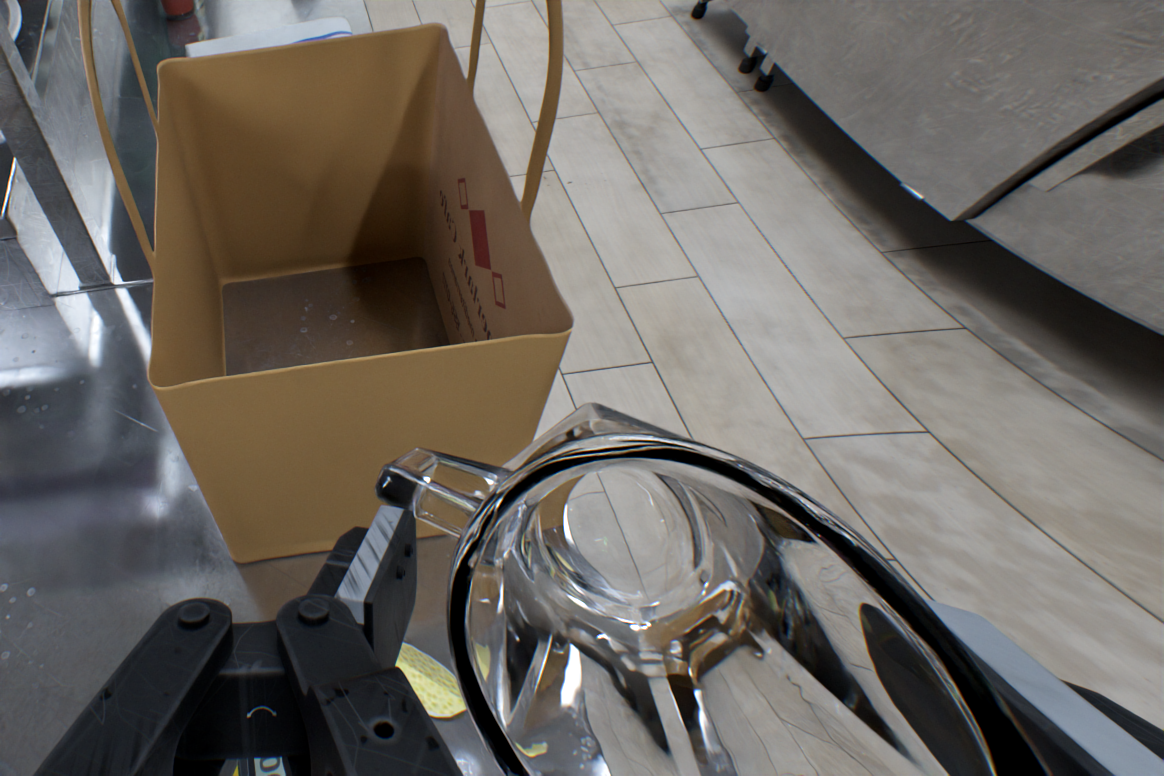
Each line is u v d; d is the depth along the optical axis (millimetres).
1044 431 1465
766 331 1622
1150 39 1337
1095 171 1407
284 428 380
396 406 375
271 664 112
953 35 1526
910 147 1608
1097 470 1425
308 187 613
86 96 913
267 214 632
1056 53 1409
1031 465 1427
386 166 604
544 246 1831
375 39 511
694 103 2128
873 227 1784
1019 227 1491
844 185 1876
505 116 2166
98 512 561
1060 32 1406
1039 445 1449
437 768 81
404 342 636
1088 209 1419
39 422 616
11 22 758
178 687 101
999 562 1330
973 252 1719
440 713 451
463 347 338
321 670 103
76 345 665
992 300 1639
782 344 1599
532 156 362
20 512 567
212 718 111
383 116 564
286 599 509
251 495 440
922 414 1485
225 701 111
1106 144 1360
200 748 112
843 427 1473
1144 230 1379
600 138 2068
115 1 384
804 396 1518
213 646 109
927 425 1471
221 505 443
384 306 663
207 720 111
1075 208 1430
